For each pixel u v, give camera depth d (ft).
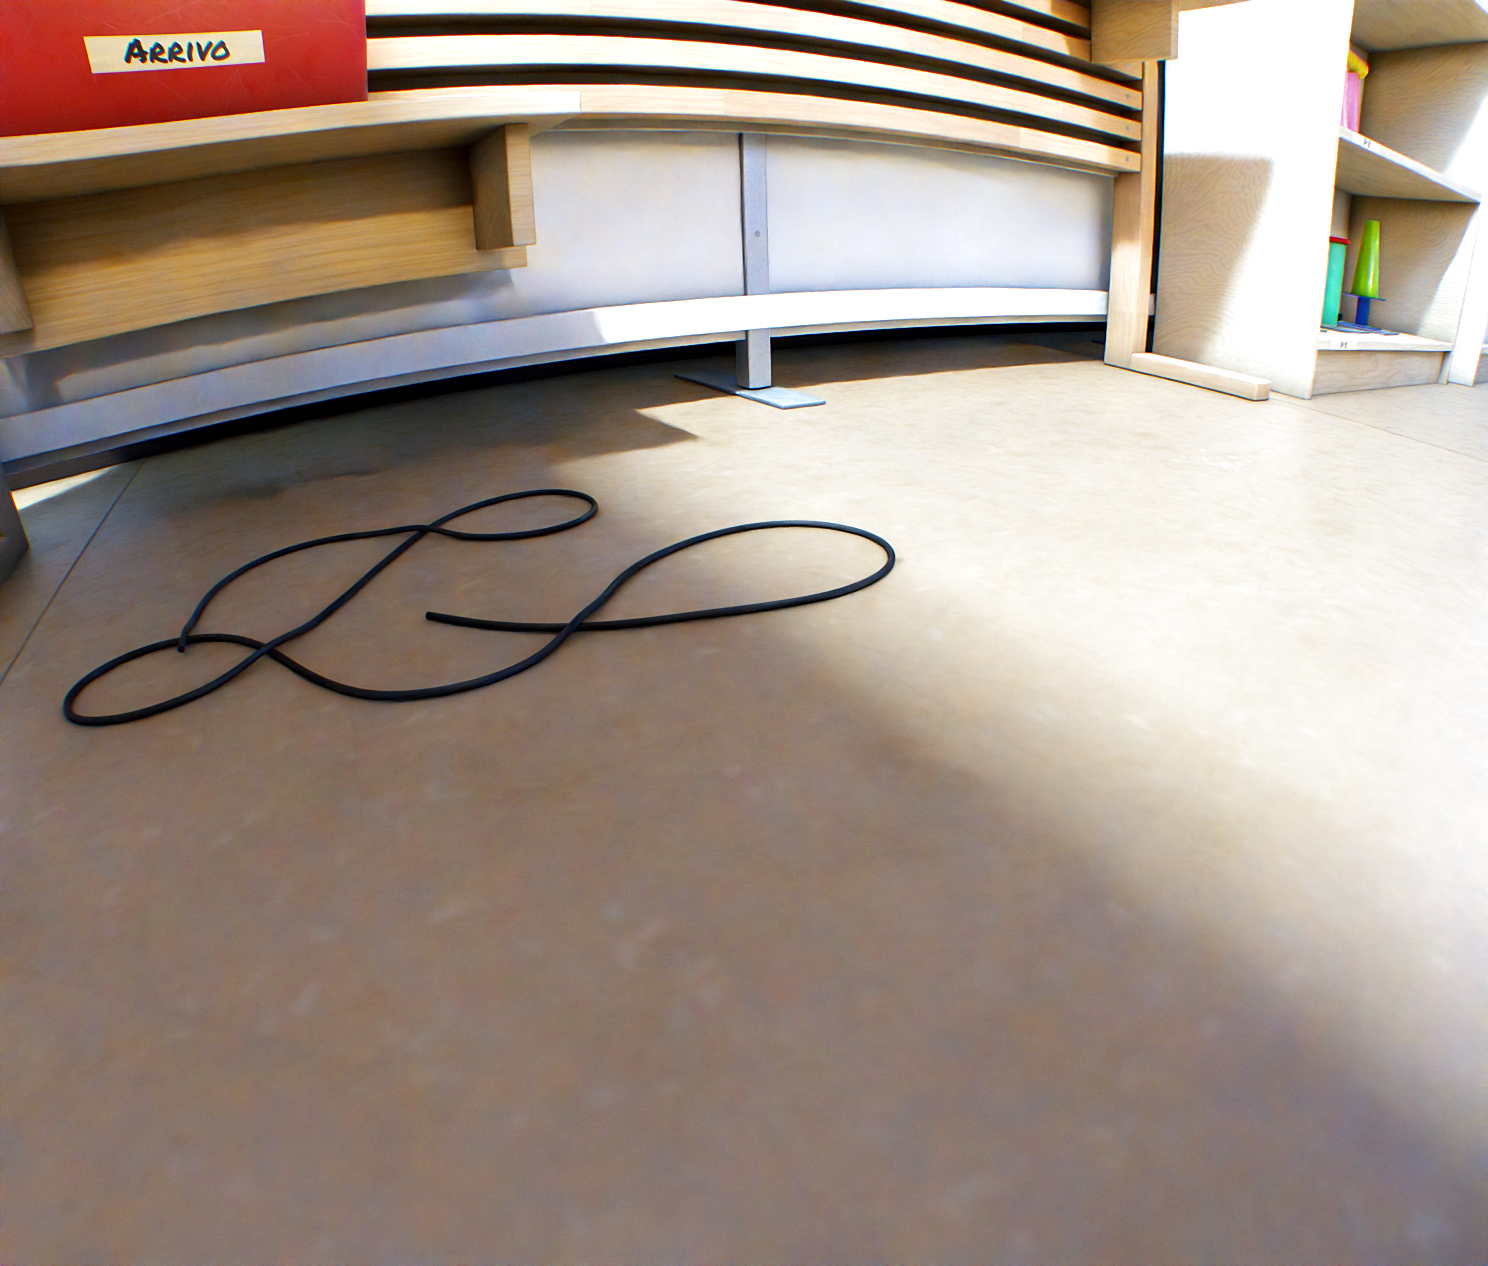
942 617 1.461
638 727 1.170
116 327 1.874
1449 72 4.256
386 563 1.758
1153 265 4.336
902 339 4.967
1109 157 3.494
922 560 1.701
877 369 3.915
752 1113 0.633
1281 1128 0.558
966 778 1.042
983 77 3.137
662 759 1.100
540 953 0.797
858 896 0.864
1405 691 1.167
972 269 3.681
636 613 1.505
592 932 0.824
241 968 0.752
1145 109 3.479
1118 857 0.891
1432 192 4.264
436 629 1.468
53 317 1.772
